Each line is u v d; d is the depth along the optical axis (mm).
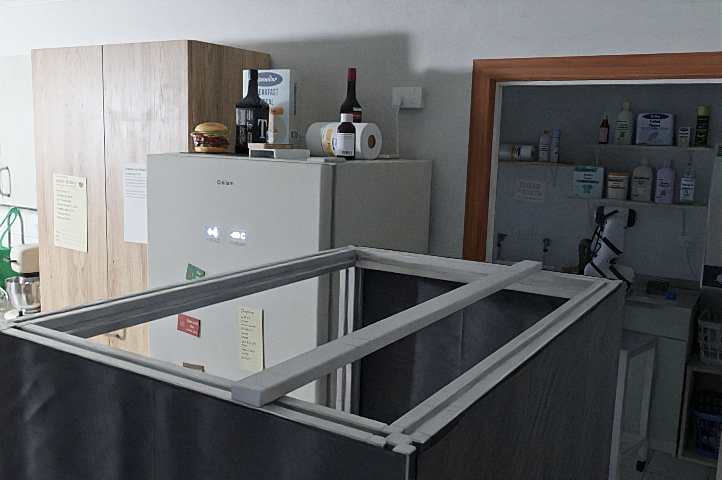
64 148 2721
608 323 1133
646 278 4445
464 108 2290
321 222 1797
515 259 4927
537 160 4763
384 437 581
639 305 3945
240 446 625
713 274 3754
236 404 634
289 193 1838
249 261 1940
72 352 758
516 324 1386
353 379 1566
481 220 2292
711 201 3720
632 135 4418
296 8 2603
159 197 2105
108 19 3161
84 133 2646
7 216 3733
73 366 747
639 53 1988
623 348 3444
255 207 1906
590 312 1051
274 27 2667
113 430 716
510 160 4751
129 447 707
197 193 2018
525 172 4817
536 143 4753
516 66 2168
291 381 657
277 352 1923
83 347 786
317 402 1872
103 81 2555
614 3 2008
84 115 2634
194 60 2343
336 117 2562
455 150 2324
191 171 2021
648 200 4261
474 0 2231
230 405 624
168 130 2404
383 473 547
